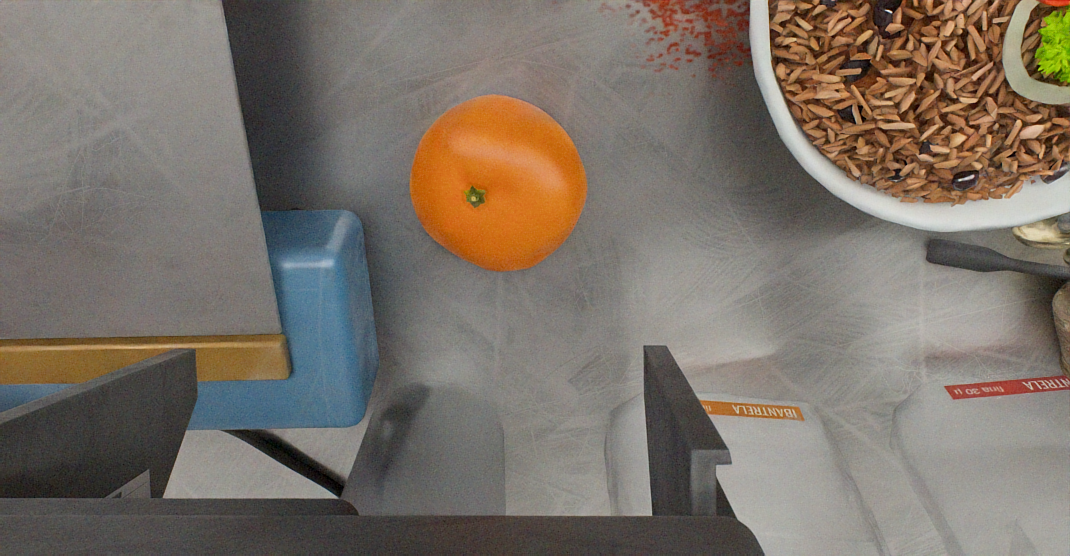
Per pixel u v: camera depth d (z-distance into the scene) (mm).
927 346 412
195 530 83
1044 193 315
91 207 309
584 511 460
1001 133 286
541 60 350
